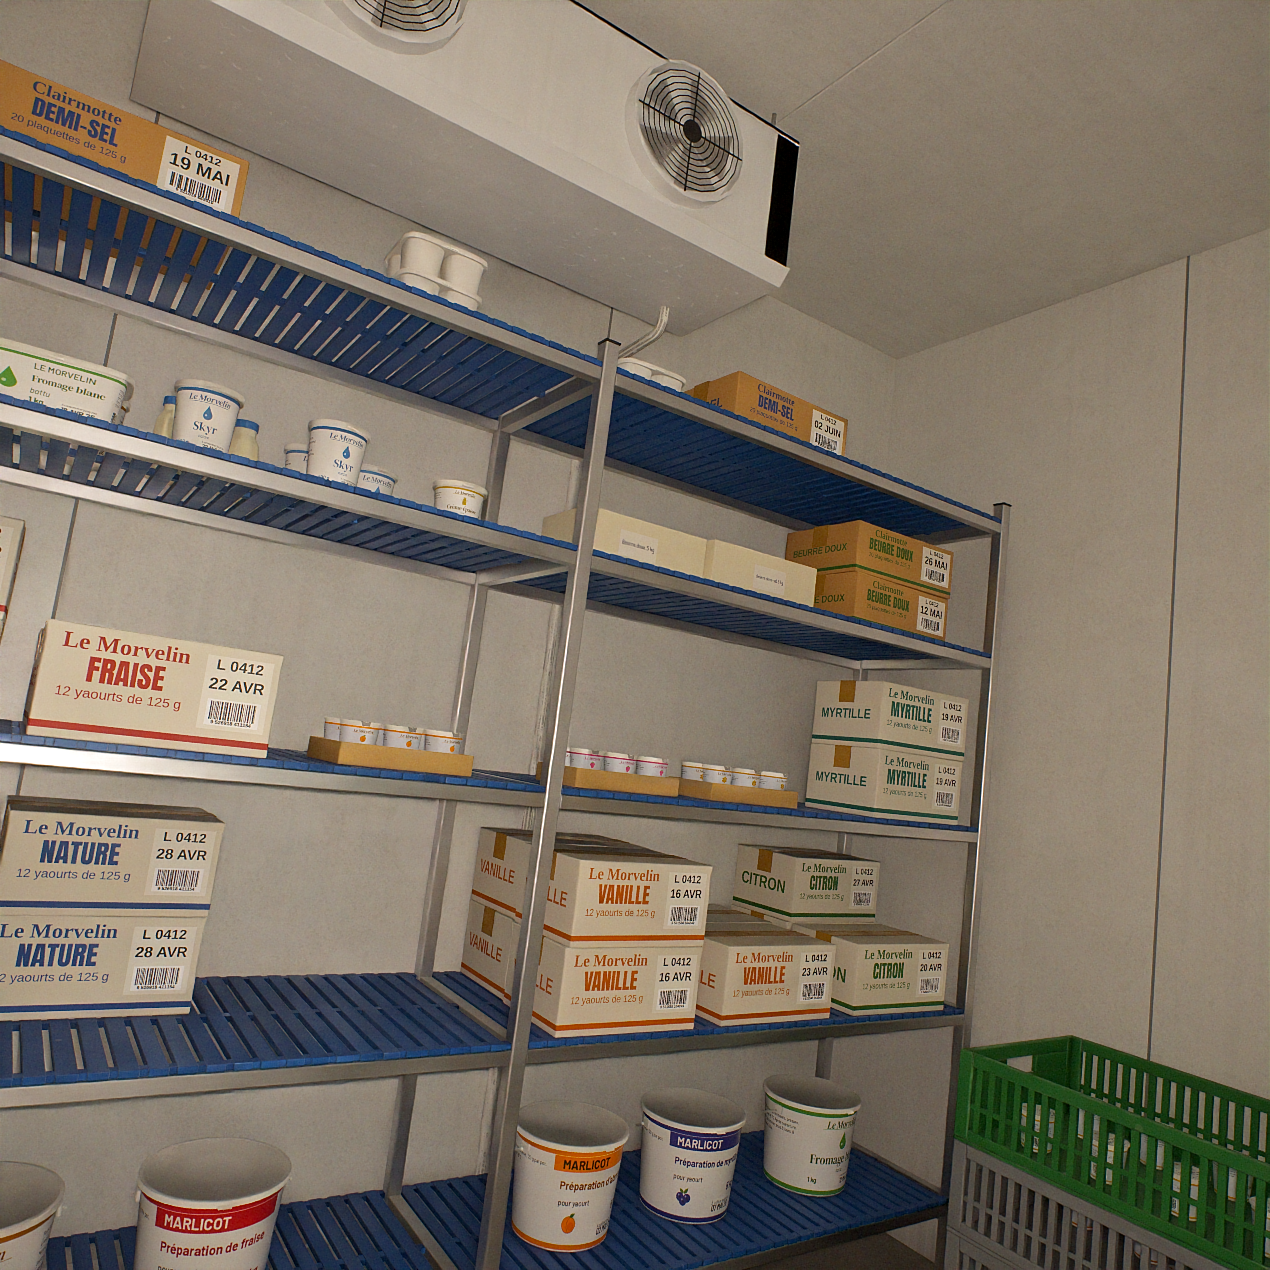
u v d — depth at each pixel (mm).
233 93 1431
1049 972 2119
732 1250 1770
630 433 2002
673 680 2327
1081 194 1972
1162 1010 1907
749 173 1752
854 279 2424
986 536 2364
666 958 1708
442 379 1827
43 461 1596
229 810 1742
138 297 1618
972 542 2500
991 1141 1658
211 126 1520
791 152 1816
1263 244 2003
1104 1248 1681
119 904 1418
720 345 2454
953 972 2322
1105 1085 1974
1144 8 1494
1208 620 1966
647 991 1682
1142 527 2120
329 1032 1464
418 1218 1748
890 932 2202
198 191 1358
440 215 1704
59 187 1288
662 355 2346
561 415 1945
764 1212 1949
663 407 1763
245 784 1760
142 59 1378
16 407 1175
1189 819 1929
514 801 1542
